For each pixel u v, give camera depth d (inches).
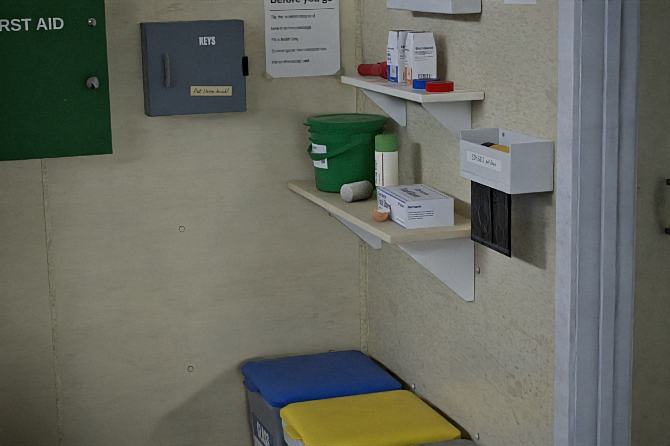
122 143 139.98
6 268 138.57
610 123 101.14
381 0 139.27
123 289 142.83
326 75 145.57
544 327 109.44
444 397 131.52
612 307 104.11
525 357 113.32
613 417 106.52
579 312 103.81
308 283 149.27
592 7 99.46
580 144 101.21
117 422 145.28
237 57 139.08
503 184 105.88
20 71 129.66
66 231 139.81
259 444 143.99
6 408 141.21
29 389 141.61
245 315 147.64
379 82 127.05
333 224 148.94
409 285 138.23
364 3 144.28
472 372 124.39
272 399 134.80
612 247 103.14
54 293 140.48
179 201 143.00
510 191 104.71
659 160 135.39
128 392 145.06
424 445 119.98
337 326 151.31
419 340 136.77
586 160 101.61
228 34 138.35
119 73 138.57
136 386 145.21
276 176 145.87
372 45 142.96
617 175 102.68
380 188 124.82
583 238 102.75
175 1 139.03
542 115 106.71
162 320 144.79
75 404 143.46
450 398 130.06
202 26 137.36
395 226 119.34
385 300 145.62
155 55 136.40
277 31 142.80
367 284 150.69
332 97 146.23
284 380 138.96
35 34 129.47
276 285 148.14
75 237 140.22
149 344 144.82
